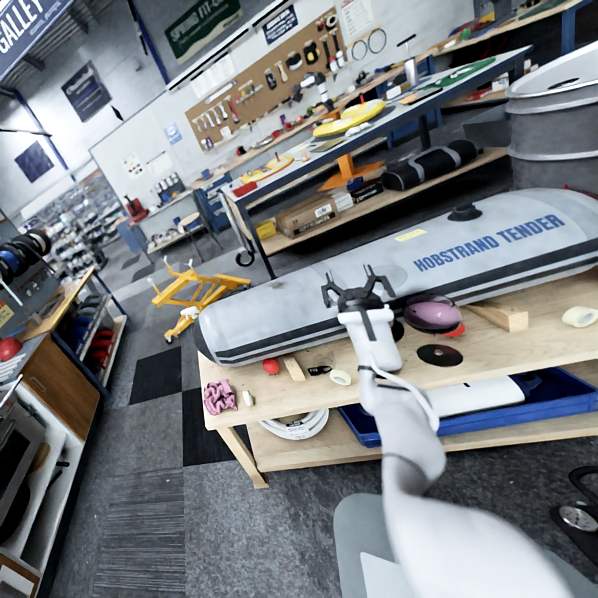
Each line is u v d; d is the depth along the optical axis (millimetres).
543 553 568
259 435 1220
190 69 3425
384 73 3094
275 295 950
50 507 1504
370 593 636
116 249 7721
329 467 1093
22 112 9689
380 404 489
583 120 1016
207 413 1024
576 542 688
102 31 8188
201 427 1557
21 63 8269
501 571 220
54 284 3085
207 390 1069
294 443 1118
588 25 2394
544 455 835
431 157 1827
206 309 1124
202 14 7576
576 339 642
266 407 918
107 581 1185
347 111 2115
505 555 223
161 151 4323
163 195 4537
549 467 812
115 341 2751
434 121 3251
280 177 1944
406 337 858
